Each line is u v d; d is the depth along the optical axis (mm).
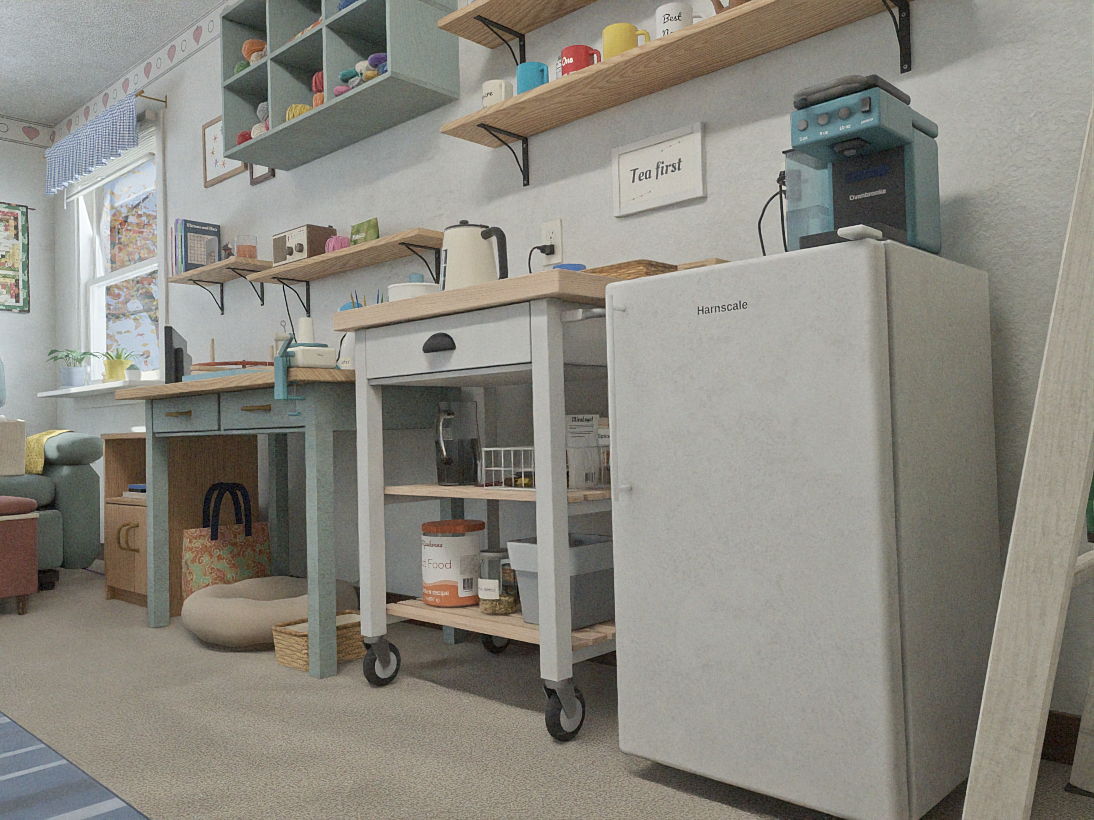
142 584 3090
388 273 2831
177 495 2983
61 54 4072
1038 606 937
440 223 2653
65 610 3134
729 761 1343
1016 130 1568
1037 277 1544
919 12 1685
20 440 3514
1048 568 930
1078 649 1501
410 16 2469
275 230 3313
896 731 1184
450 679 2106
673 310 1415
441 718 1821
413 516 2740
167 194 3951
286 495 3135
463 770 1540
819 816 1326
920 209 1472
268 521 3343
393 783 1492
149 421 2817
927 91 1673
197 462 3037
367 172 2910
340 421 2225
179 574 2977
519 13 2285
